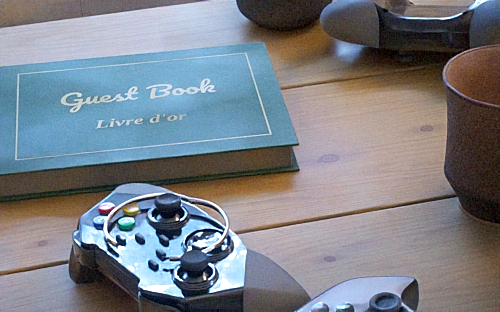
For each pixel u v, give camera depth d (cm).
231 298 70.3
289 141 87.0
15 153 87.0
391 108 95.0
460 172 80.0
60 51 105.2
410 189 85.4
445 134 91.4
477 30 95.9
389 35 99.1
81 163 85.6
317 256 79.2
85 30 108.5
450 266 77.8
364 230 81.5
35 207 85.3
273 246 80.3
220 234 74.6
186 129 89.0
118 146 87.3
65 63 98.4
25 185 86.0
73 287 77.4
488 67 82.6
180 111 91.2
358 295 68.6
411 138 91.2
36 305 76.1
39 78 96.4
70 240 81.8
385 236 80.8
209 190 86.3
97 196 86.1
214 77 95.5
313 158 89.3
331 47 104.0
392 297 66.3
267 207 84.2
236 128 88.8
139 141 87.8
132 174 86.7
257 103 91.8
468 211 82.1
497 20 94.4
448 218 82.3
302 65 101.5
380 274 77.4
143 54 99.3
